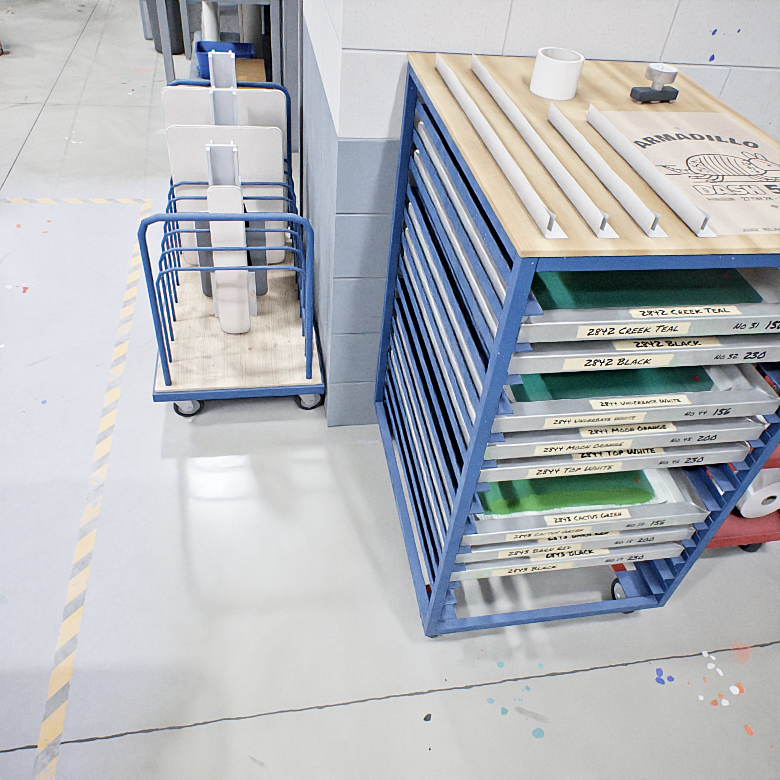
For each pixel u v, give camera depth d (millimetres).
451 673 1732
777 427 1321
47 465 2100
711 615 1927
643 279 1238
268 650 1732
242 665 1698
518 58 1557
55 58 4675
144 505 2024
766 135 1334
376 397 2210
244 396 2210
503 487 1572
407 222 1727
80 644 1699
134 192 3406
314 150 2279
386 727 1620
